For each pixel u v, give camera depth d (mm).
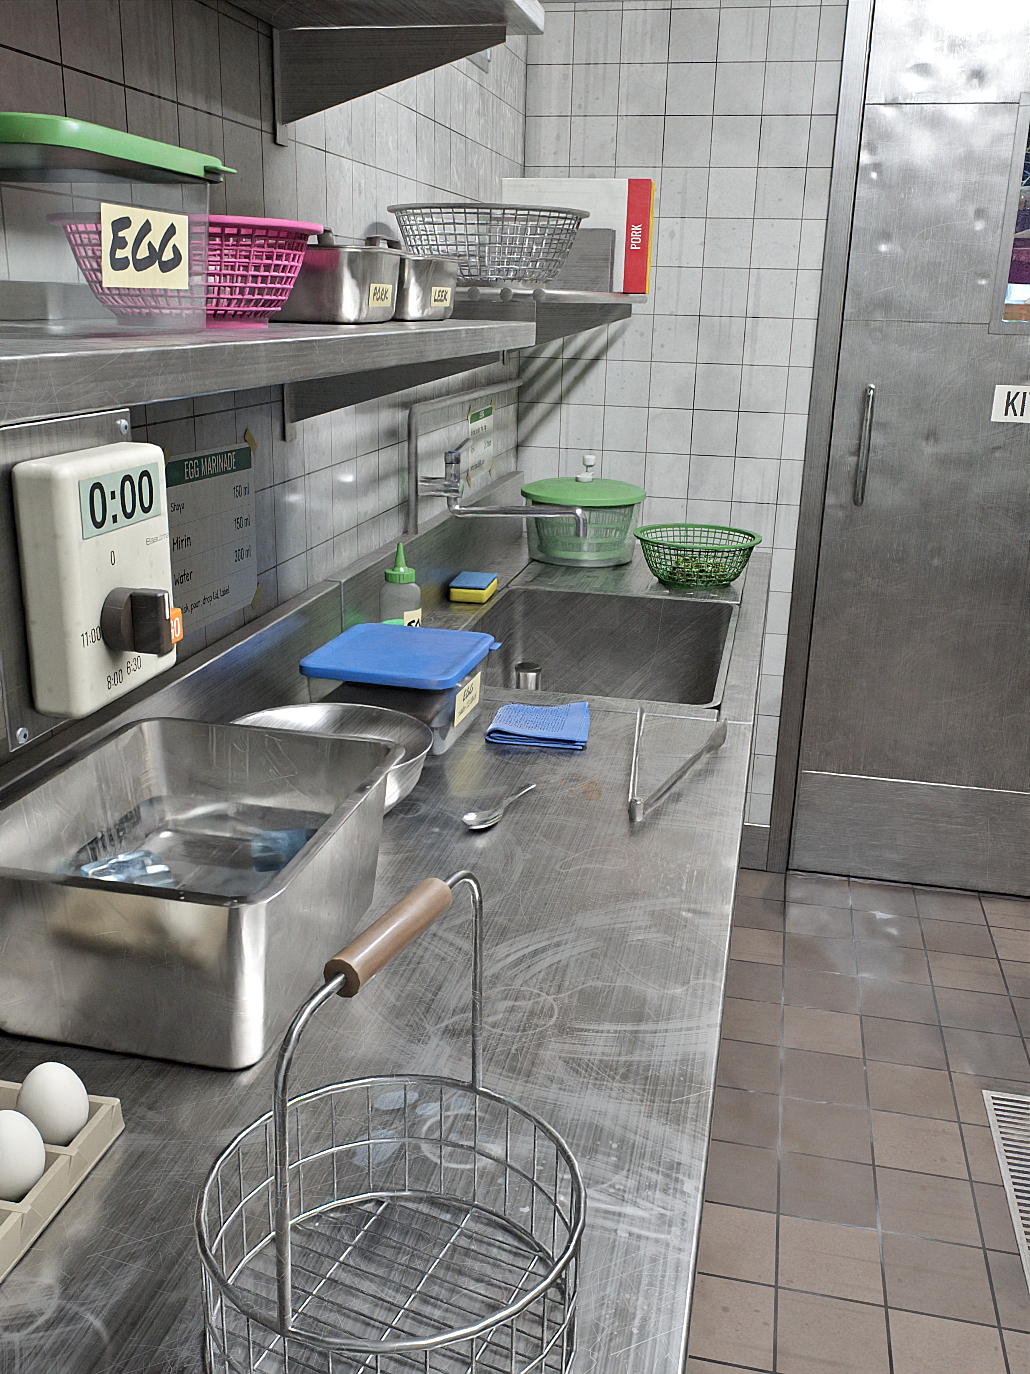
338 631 1681
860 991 2484
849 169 2512
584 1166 779
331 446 1677
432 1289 679
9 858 925
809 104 2501
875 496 2695
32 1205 704
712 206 2596
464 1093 847
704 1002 965
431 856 1204
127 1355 632
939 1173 1967
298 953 904
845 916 2788
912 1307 1702
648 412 2748
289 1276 536
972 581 2703
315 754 1091
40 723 533
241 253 995
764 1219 1858
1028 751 2784
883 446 2661
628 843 1244
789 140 2528
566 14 2550
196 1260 695
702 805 1343
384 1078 718
